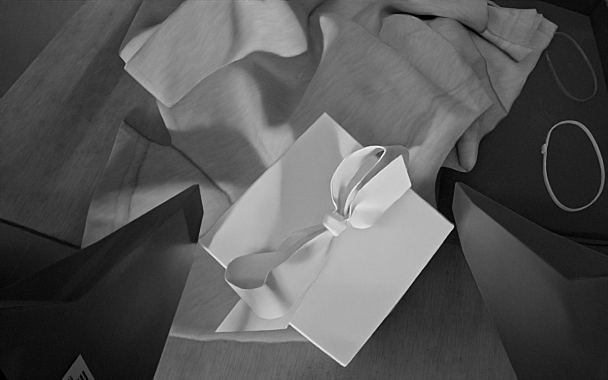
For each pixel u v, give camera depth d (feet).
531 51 1.010
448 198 0.737
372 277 0.363
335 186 0.351
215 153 0.664
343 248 0.365
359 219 0.354
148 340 0.239
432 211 0.405
